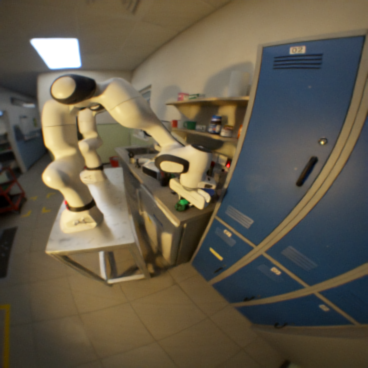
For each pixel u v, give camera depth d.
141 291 0.884
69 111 0.291
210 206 0.766
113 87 0.254
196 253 0.974
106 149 3.140
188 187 0.553
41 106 1.676
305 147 0.273
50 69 1.188
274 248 0.420
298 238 0.340
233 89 0.612
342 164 0.209
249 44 0.448
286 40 0.138
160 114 1.690
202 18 0.469
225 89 0.804
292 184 0.333
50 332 0.320
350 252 0.200
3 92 1.148
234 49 0.544
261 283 0.490
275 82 0.248
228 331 0.557
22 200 1.610
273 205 0.400
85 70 1.632
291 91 0.232
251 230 0.499
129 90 0.275
